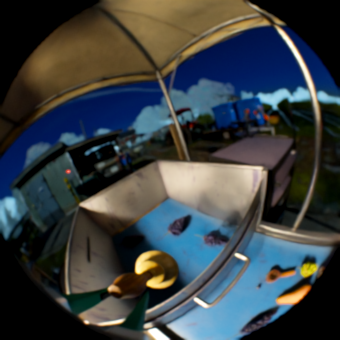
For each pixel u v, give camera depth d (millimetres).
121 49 574
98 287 138
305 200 168
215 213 483
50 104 480
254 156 618
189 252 367
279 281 92
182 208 643
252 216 239
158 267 121
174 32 474
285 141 615
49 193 2550
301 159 1541
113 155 6522
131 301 156
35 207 1954
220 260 146
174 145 8748
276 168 430
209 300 156
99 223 547
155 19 284
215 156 839
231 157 733
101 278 186
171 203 724
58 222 2629
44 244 1302
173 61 912
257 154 626
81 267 165
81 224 384
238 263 246
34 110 355
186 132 6818
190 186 595
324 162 888
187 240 427
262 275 156
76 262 166
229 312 85
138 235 494
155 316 69
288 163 508
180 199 689
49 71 221
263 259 207
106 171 6357
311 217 560
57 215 2718
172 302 86
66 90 548
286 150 503
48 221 2350
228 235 374
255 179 318
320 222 374
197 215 551
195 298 115
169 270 136
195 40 557
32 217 1856
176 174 676
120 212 629
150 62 899
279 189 683
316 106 69
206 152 4463
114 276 241
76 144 3085
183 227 483
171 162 692
